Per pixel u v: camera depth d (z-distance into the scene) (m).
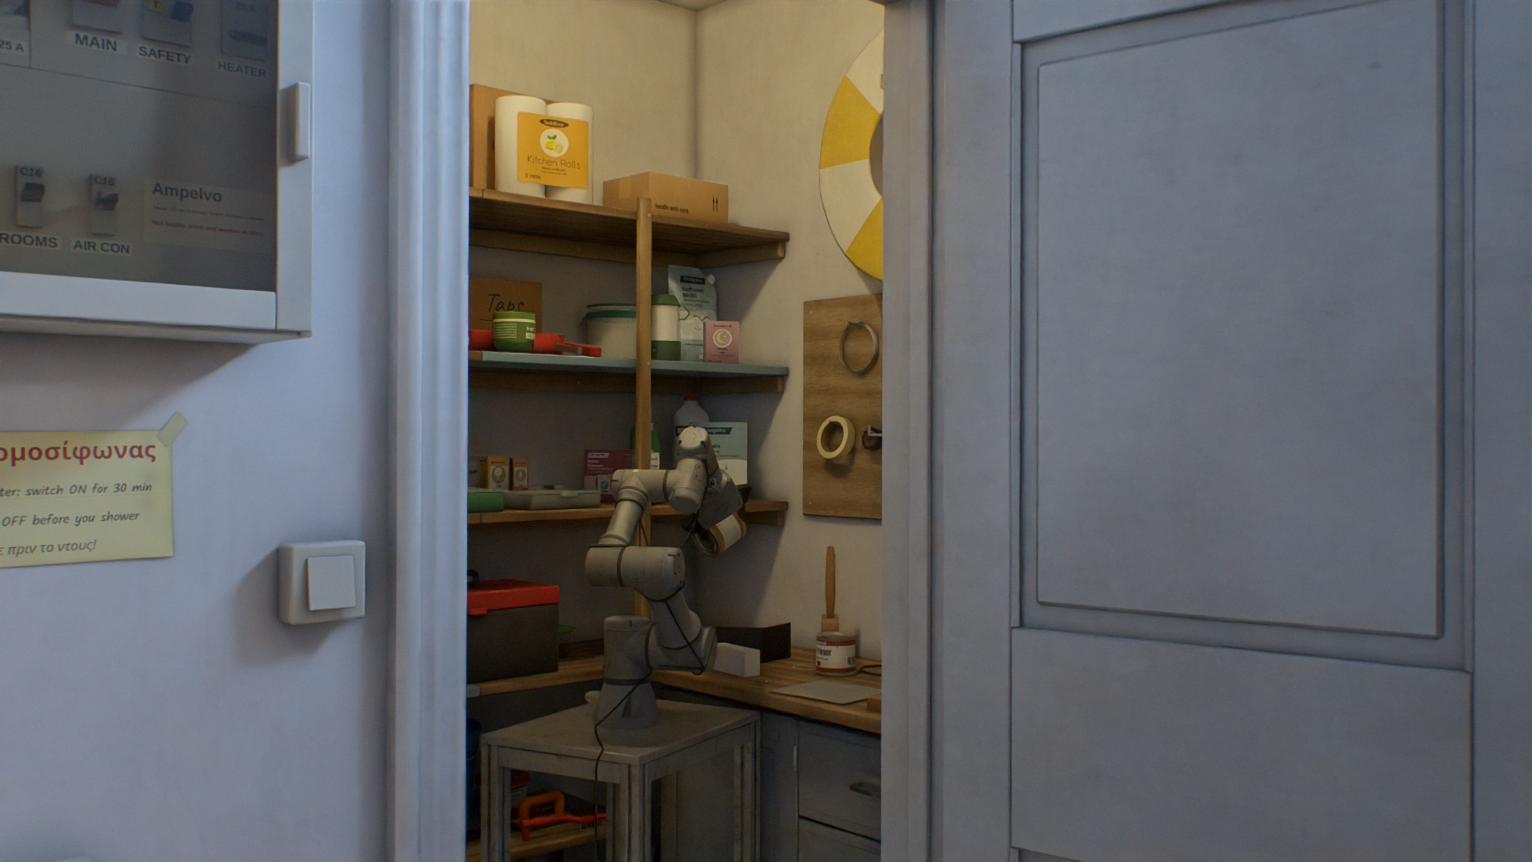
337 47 1.215
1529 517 1.333
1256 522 1.507
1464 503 1.375
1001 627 1.698
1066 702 1.643
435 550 1.260
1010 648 1.693
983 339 1.717
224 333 1.045
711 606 3.589
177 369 1.121
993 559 1.706
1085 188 1.639
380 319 1.243
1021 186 1.702
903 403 1.866
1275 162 1.497
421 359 1.249
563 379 3.339
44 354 1.054
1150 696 1.576
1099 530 1.624
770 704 2.696
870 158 3.156
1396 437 1.416
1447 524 1.392
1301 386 1.477
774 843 2.759
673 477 2.551
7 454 1.035
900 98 1.874
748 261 3.453
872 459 3.122
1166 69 1.576
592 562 2.412
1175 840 1.556
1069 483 1.649
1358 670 1.432
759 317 3.450
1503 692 1.346
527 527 3.294
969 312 1.730
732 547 3.525
